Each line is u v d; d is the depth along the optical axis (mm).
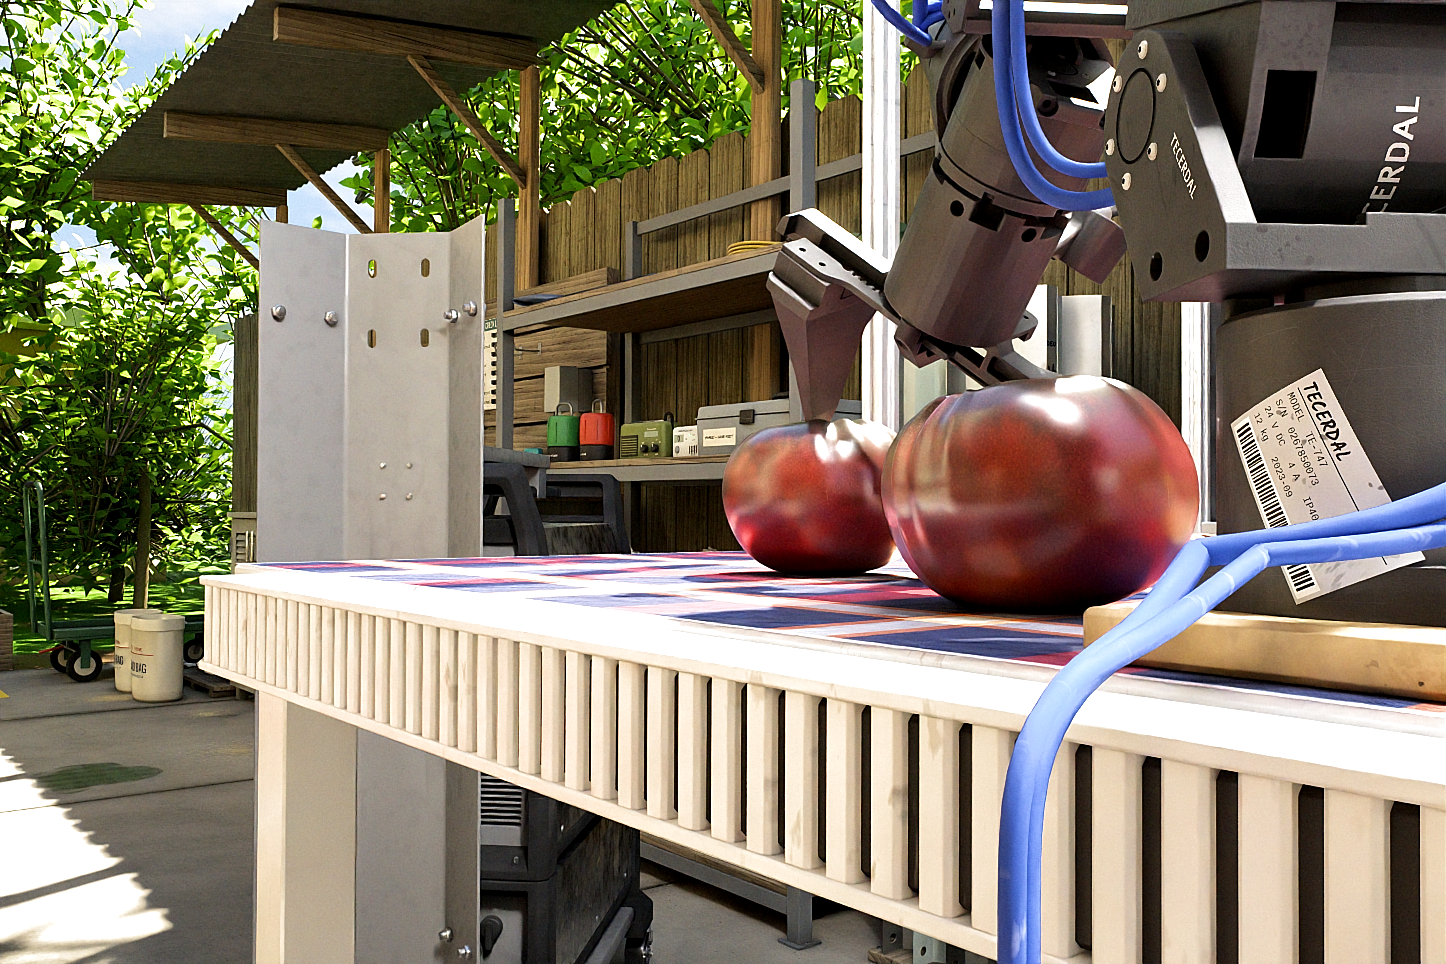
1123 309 2327
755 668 263
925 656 267
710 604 390
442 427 1475
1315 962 173
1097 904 197
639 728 301
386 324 1485
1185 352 1202
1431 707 194
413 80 4372
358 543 1485
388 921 1473
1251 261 223
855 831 242
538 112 4017
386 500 1482
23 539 10334
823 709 252
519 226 4049
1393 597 216
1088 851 202
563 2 3706
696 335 3275
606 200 3747
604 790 310
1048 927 204
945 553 351
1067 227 519
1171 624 194
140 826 3101
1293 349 227
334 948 623
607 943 1915
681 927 2379
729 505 553
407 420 1480
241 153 5242
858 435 536
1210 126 236
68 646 5722
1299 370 226
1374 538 207
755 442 547
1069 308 2139
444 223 10126
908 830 233
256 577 571
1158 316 2270
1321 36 231
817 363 548
